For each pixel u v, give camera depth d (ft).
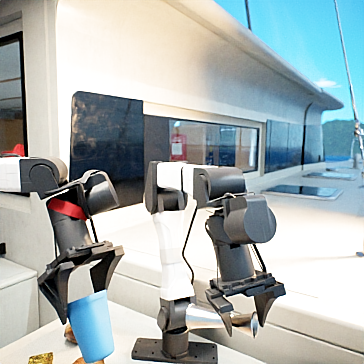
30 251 4.252
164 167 2.279
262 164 9.980
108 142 4.313
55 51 3.581
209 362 2.325
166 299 2.294
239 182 1.712
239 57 6.826
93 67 4.025
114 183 4.468
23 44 3.901
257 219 1.451
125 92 4.540
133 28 4.465
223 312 1.497
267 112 9.801
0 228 4.634
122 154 4.558
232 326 1.795
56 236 1.766
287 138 11.883
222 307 1.500
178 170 2.086
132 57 4.606
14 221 4.404
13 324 3.950
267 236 1.452
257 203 1.470
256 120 9.052
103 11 3.962
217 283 1.619
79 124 3.888
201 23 5.037
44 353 2.367
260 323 1.800
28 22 3.804
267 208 1.486
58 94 3.634
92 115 4.046
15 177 1.721
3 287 3.796
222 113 7.197
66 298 1.654
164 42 5.081
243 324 1.746
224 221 1.571
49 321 4.160
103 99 4.179
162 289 2.383
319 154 15.925
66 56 3.684
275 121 10.486
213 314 1.857
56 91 3.638
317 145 15.635
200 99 6.326
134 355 2.390
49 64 3.661
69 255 1.608
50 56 3.638
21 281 3.990
